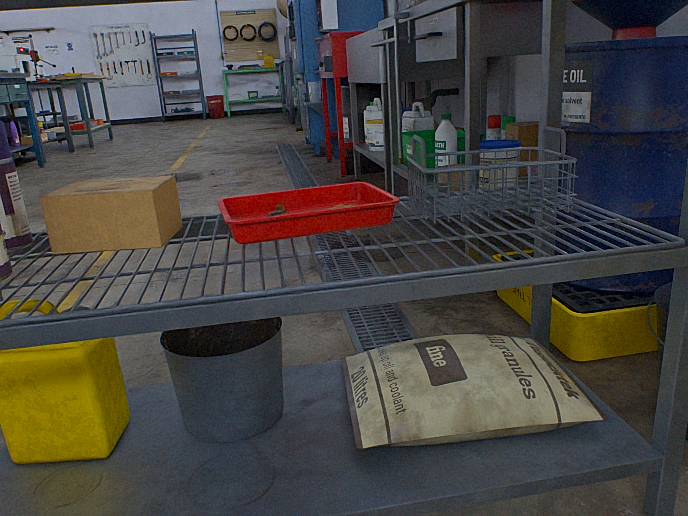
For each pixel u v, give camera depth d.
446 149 2.222
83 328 0.643
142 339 1.648
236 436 0.943
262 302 0.669
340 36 3.672
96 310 0.641
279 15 10.866
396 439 0.873
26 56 5.570
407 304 1.773
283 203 1.019
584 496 0.950
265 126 8.425
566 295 1.438
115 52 10.558
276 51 11.035
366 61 3.000
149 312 0.651
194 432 0.958
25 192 4.213
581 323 1.325
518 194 1.040
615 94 1.285
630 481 0.976
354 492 0.816
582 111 1.347
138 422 1.019
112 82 10.704
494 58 2.895
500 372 0.939
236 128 8.414
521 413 0.892
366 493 0.813
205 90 11.054
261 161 4.962
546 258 0.715
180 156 5.660
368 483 0.833
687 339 0.785
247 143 6.394
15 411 0.884
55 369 0.864
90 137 6.855
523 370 0.953
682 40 1.215
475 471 0.843
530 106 2.577
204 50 10.834
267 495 0.821
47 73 10.504
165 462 0.907
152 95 10.922
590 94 1.321
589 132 1.341
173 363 0.914
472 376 0.931
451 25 1.696
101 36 10.412
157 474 0.880
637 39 1.227
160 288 2.049
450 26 1.705
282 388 1.014
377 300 0.693
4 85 4.799
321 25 4.547
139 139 7.730
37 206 3.664
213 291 1.987
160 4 10.472
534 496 0.958
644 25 1.332
